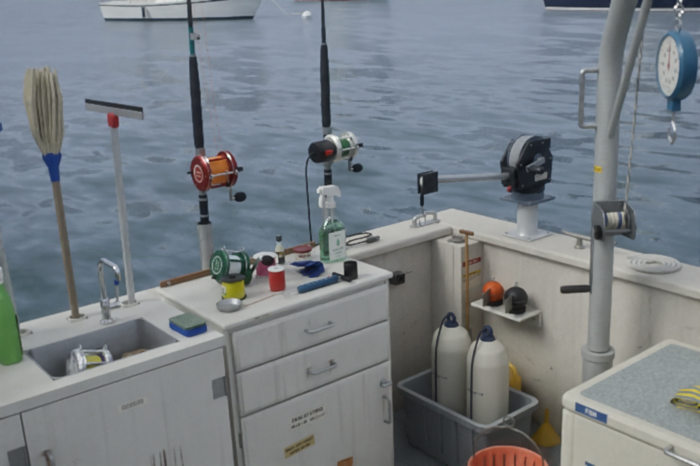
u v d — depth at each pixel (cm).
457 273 346.2
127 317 247.6
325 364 268.6
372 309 277.1
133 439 219.2
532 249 325.1
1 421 195.5
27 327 242.9
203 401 231.1
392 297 347.4
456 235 348.7
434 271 357.3
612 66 258.4
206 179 272.4
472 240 349.6
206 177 272.1
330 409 273.7
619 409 229.2
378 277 277.0
